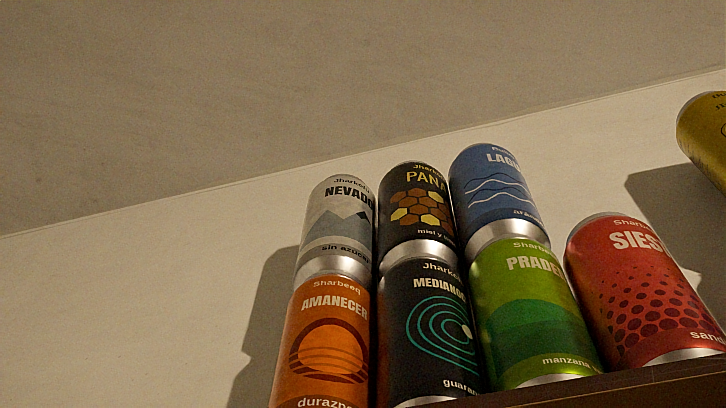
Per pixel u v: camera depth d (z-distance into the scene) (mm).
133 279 704
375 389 396
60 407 549
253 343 555
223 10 775
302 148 835
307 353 407
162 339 595
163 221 810
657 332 348
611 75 779
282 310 585
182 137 838
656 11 749
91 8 782
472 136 789
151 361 571
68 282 737
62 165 862
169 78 810
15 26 795
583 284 420
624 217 444
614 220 441
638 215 569
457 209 540
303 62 793
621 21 755
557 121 764
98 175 865
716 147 515
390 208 547
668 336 343
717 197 561
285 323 459
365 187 609
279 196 786
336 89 803
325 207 564
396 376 376
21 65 813
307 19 773
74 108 831
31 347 641
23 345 648
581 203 607
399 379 372
